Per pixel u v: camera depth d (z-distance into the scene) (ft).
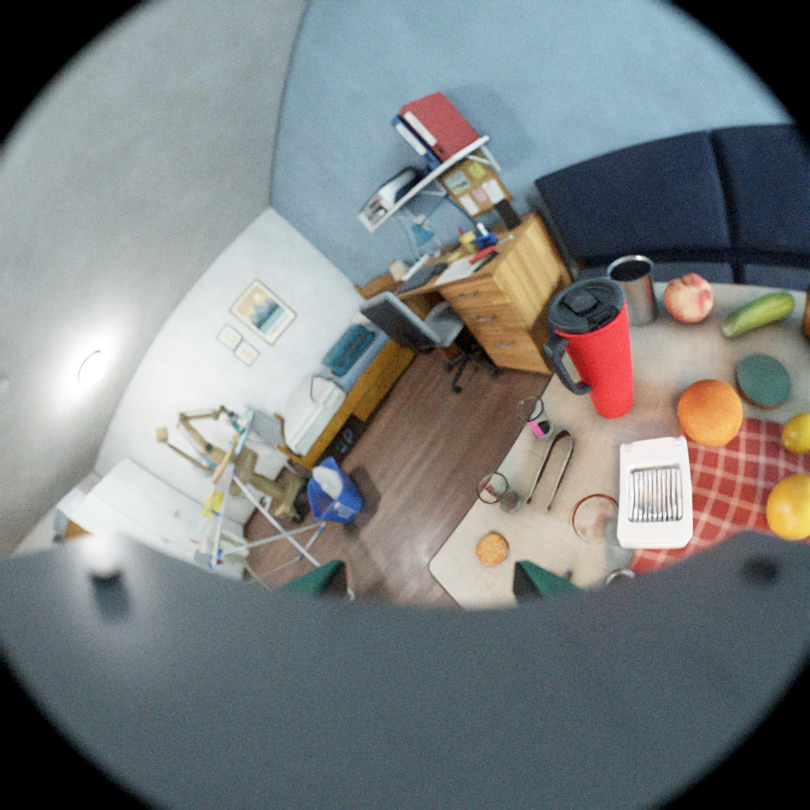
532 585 0.212
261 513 10.701
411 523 4.841
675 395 0.943
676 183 1.459
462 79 2.074
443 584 1.284
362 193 5.703
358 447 8.020
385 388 8.634
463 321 5.085
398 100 2.834
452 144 2.704
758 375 0.573
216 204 5.376
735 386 0.687
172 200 3.606
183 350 8.488
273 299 9.858
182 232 4.953
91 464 6.586
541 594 0.194
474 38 1.379
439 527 4.362
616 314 0.739
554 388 1.561
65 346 2.903
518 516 1.256
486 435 4.904
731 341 0.761
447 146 2.681
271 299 9.818
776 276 0.928
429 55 1.848
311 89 3.032
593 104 1.509
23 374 1.809
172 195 3.475
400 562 4.411
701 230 1.598
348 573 5.053
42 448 2.985
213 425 9.672
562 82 1.469
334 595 0.235
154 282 5.358
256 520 10.676
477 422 5.269
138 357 7.210
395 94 2.730
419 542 4.434
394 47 1.843
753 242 1.084
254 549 9.055
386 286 9.423
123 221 2.686
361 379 8.167
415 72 2.207
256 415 10.535
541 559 1.035
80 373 3.861
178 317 8.101
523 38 1.134
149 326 6.743
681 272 2.032
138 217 3.012
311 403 7.858
